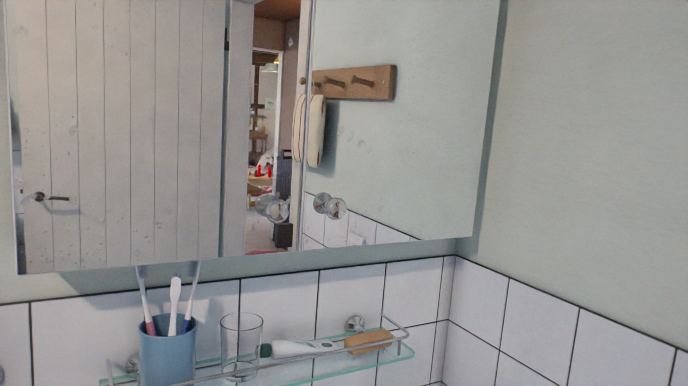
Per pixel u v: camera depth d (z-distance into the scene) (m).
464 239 1.070
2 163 0.649
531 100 0.908
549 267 0.883
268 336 0.888
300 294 0.905
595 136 0.801
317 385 0.963
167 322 0.756
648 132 0.728
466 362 1.061
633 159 0.748
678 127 0.692
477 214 1.034
